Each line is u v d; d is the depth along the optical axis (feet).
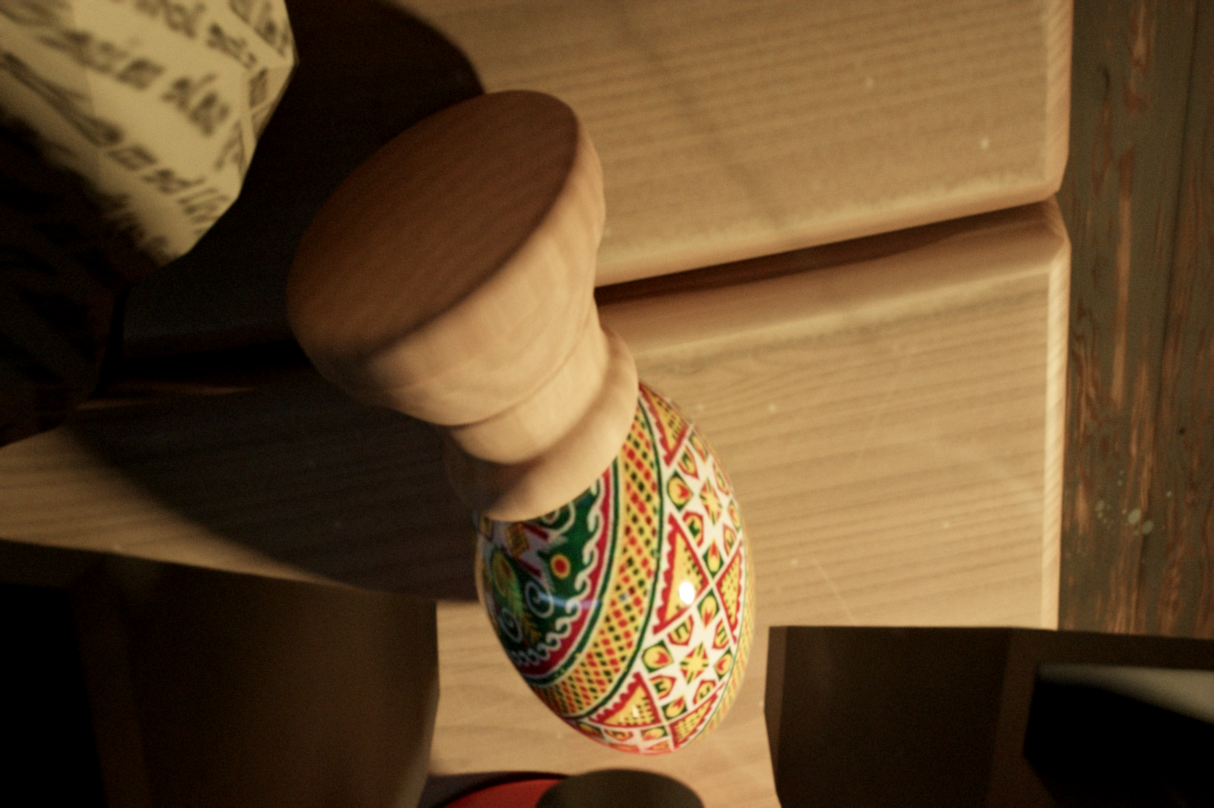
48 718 0.219
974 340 0.653
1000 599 0.785
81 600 0.218
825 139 0.568
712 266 0.631
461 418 0.493
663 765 0.840
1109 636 0.289
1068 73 0.576
